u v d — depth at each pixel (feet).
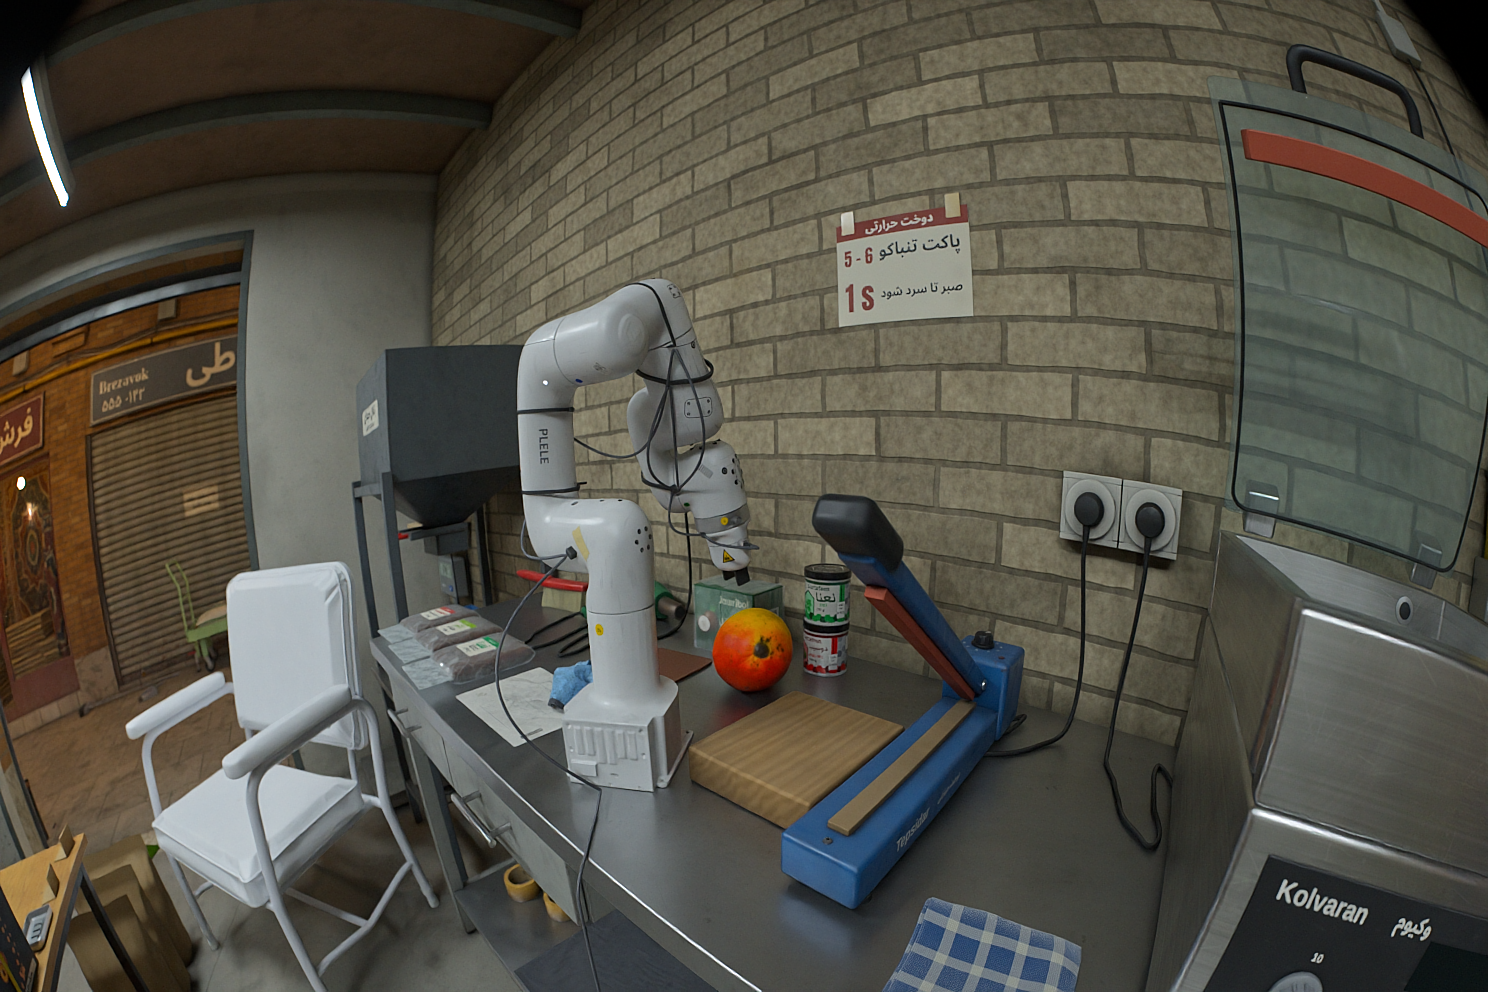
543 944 4.049
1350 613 0.480
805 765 1.886
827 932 1.362
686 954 1.377
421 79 3.645
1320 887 0.507
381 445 4.104
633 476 4.262
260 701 4.175
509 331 5.179
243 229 4.075
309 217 4.789
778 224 2.821
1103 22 1.190
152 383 8.917
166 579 11.003
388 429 3.879
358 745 4.185
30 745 6.033
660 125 3.154
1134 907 1.275
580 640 3.625
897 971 1.206
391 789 6.474
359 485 5.047
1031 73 1.580
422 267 6.405
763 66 2.480
